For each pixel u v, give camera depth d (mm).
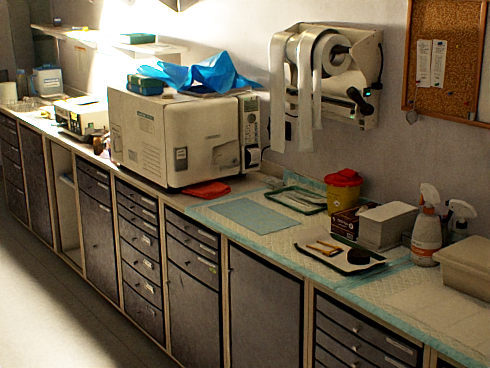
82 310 3837
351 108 2507
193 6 3457
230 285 2677
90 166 3585
